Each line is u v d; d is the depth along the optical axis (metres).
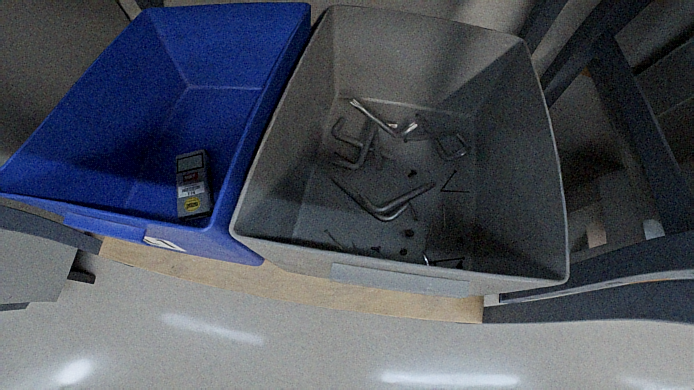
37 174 0.288
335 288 0.437
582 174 0.681
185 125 0.543
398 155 0.527
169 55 0.492
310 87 0.389
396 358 0.502
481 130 0.523
